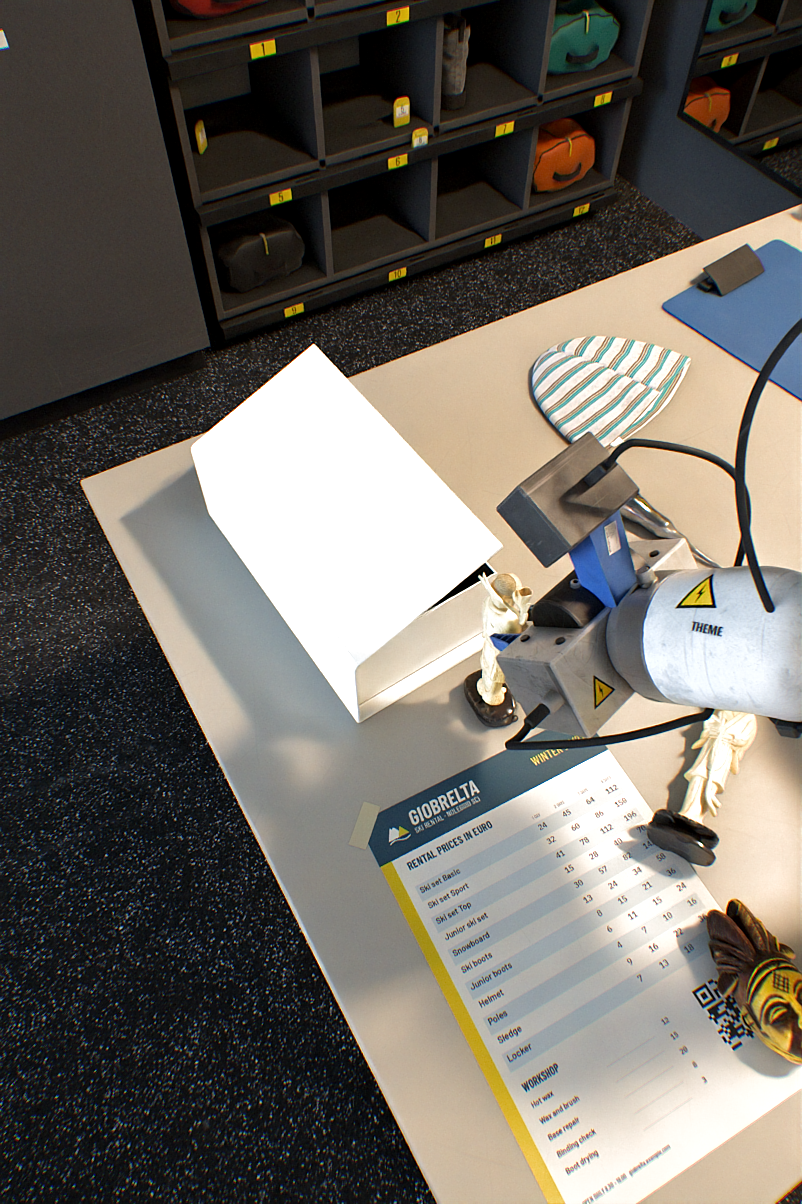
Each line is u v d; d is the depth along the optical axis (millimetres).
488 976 589
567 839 644
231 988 1262
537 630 515
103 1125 1163
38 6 1297
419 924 608
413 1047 564
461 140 1937
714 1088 552
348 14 1618
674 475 858
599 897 620
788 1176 525
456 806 658
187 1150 1148
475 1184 521
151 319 1797
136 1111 1173
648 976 590
